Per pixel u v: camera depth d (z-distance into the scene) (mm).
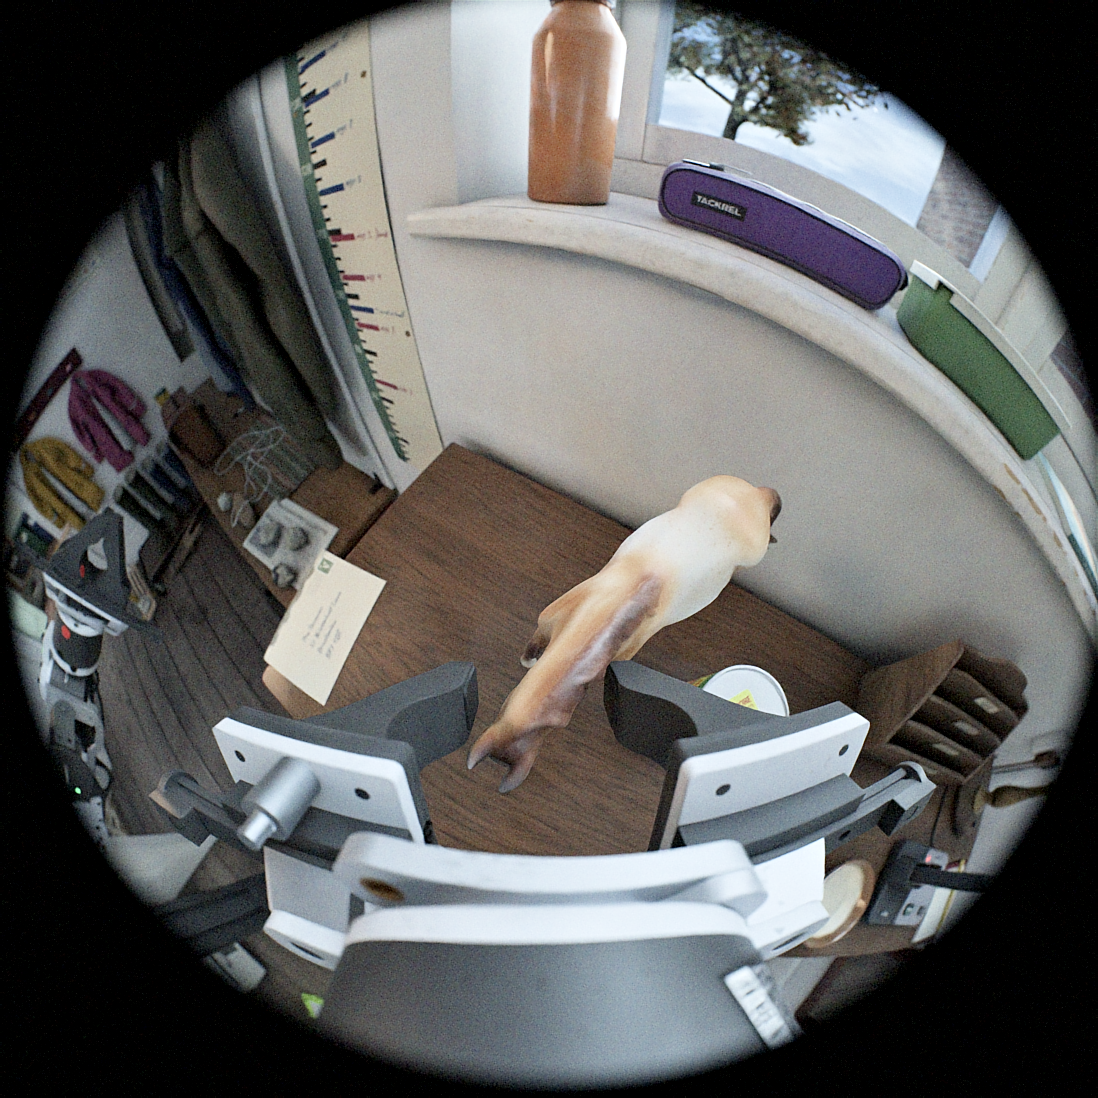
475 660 350
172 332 636
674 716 85
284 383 471
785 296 147
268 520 787
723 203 156
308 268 348
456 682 100
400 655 346
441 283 297
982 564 175
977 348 102
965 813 181
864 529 257
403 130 152
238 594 1133
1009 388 95
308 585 374
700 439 303
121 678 803
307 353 416
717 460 310
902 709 238
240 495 791
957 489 164
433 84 108
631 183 262
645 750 93
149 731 736
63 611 80
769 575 386
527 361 336
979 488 146
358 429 671
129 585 150
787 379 212
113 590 127
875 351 134
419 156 175
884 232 162
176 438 773
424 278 299
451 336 355
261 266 255
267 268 262
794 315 152
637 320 243
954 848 165
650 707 92
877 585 288
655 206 242
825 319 142
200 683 920
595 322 264
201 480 863
